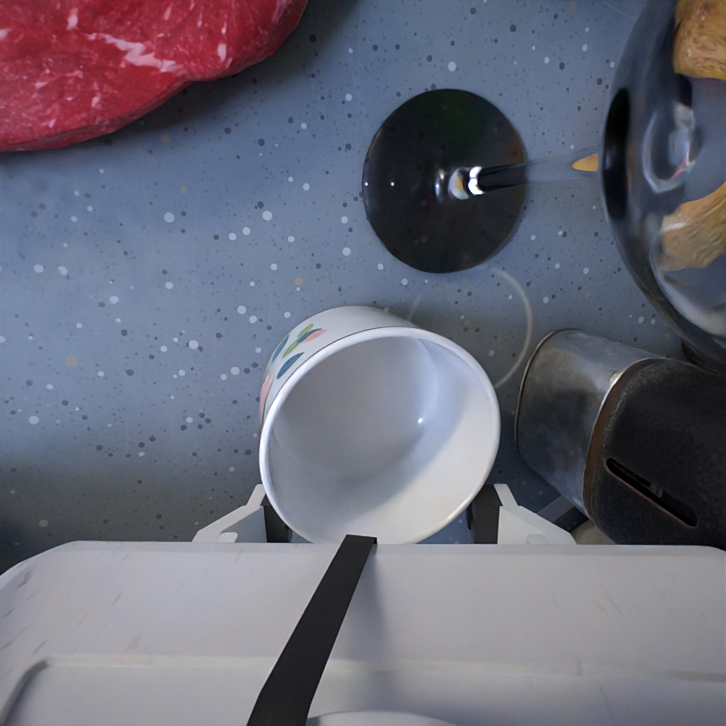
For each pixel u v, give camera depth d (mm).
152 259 163
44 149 146
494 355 210
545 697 86
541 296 207
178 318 171
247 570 117
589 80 183
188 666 94
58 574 117
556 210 196
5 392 164
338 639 96
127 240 160
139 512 191
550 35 174
